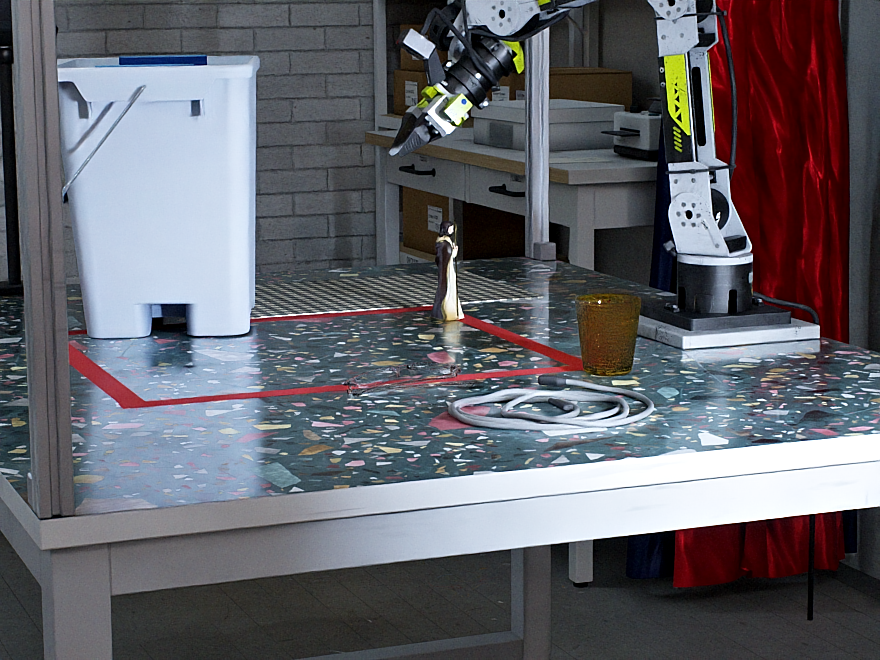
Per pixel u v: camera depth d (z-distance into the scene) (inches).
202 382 90.38
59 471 67.58
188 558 70.03
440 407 84.70
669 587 173.49
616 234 216.71
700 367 92.99
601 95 203.18
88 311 101.46
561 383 88.27
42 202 66.20
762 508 78.27
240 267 101.33
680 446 77.33
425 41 105.43
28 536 71.95
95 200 100.01
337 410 84.27
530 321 105.84
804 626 162.88
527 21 104.44
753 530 167.75
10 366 94.51
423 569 179.29
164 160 99.77
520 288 117.17
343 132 236.77
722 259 99.66
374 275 122.78
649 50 207.04
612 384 89.24
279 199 235.12
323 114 235.54
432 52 105.61
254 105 107.33
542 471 74.10
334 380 90.60
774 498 78.40
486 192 185.48
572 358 95.38
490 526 74.10
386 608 168.25
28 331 67.17
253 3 230.47
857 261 174.96
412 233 233.54
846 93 165.07
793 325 99.97
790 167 163.99
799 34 162.83
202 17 228.54
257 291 116.32
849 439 78.78
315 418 82.76
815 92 164.11
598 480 75.00
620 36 212.73
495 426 80.45
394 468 74.18
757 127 163.47
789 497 78.64
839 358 94.93
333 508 71.30
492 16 105.17
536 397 85.19
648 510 76.43
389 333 102.56
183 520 69.34
